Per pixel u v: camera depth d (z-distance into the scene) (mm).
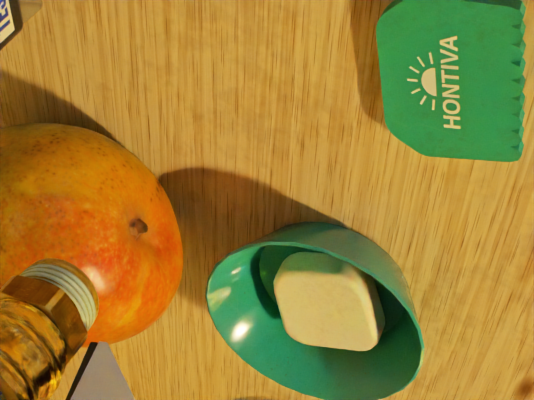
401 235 464
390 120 403
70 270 199
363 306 479
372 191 450
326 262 481
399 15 361
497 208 424
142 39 440
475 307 478
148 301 462
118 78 466
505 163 403
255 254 506
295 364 538
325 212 475
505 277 453
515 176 405
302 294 491
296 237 452
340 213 471
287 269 487
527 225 423
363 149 433
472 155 397
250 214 500
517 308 465
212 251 536
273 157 462
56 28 458
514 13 337
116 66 460
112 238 439
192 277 562
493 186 415
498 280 457
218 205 505
